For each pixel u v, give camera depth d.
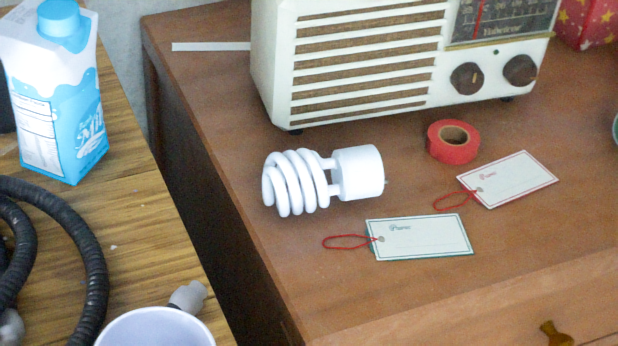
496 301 0.710
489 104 0.861
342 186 0.731
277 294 0.698
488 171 0.789
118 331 0.505
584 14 0.899
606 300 0.829
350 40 0.743
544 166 0.798
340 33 0.734
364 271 0.703
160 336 0.524
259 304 0.793
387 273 0.702
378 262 0.710
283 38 0.734
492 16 0.767
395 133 0.826
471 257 0.717
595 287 0.802
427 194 0.768
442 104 0.828
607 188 0.779
